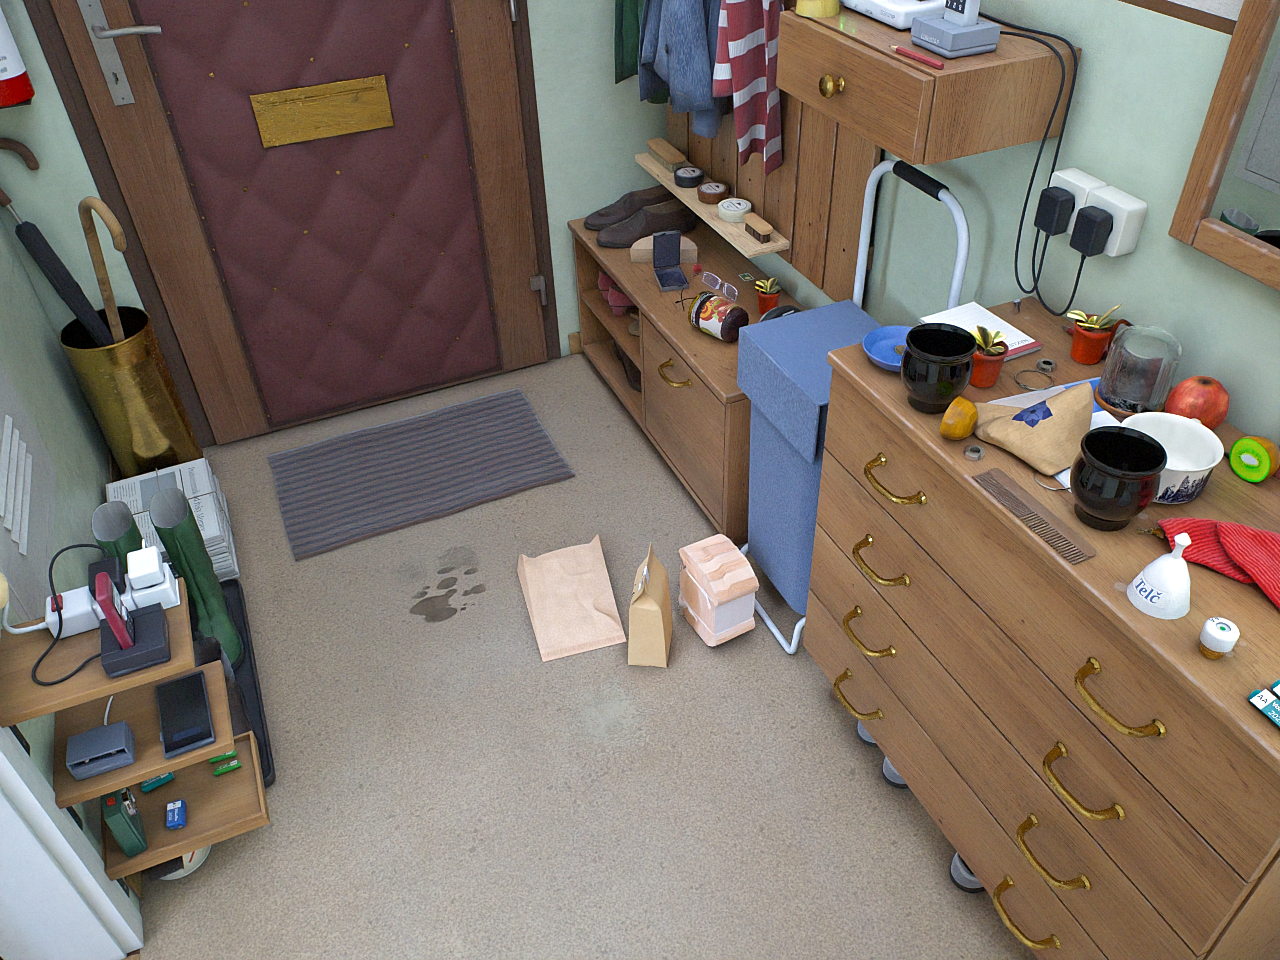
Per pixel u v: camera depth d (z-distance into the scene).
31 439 1.877
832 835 1.751
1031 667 1.251
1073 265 1.493
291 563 2.324
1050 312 1.508
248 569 2.312
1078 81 1.389
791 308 2.143
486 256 2.675
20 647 1.407
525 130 2.535
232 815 1.634
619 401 2.795
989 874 1.490
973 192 1.650
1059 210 1.404
